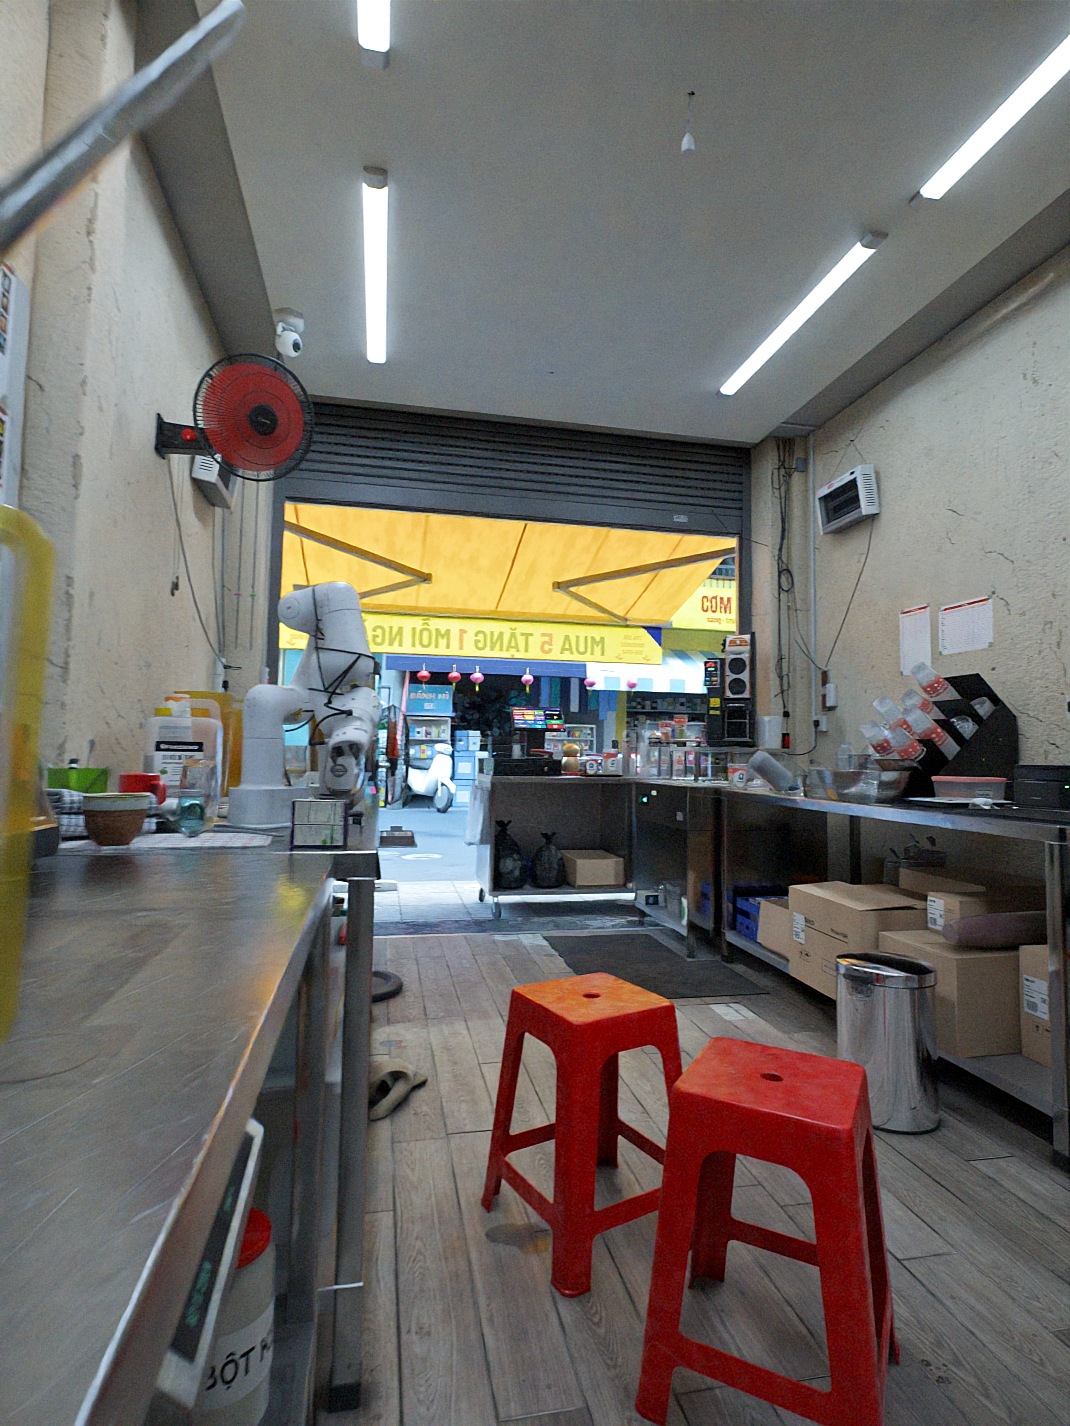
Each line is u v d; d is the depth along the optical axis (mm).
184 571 2979
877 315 3060
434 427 4246
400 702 12287
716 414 3968
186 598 3022
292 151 2273
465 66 1981
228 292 3106
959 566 3207
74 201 1678
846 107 2086
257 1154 691
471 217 2540
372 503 4149
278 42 1923
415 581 5325
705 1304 1294
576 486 4404
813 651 4250
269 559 3975
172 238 2681
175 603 2865
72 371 1655
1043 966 2000
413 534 4890
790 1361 1174
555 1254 1341
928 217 2503
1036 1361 1183
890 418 3679
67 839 1175
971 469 3158
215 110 2221
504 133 2193
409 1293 1308
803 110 2098
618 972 3249
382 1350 1182
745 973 3282
